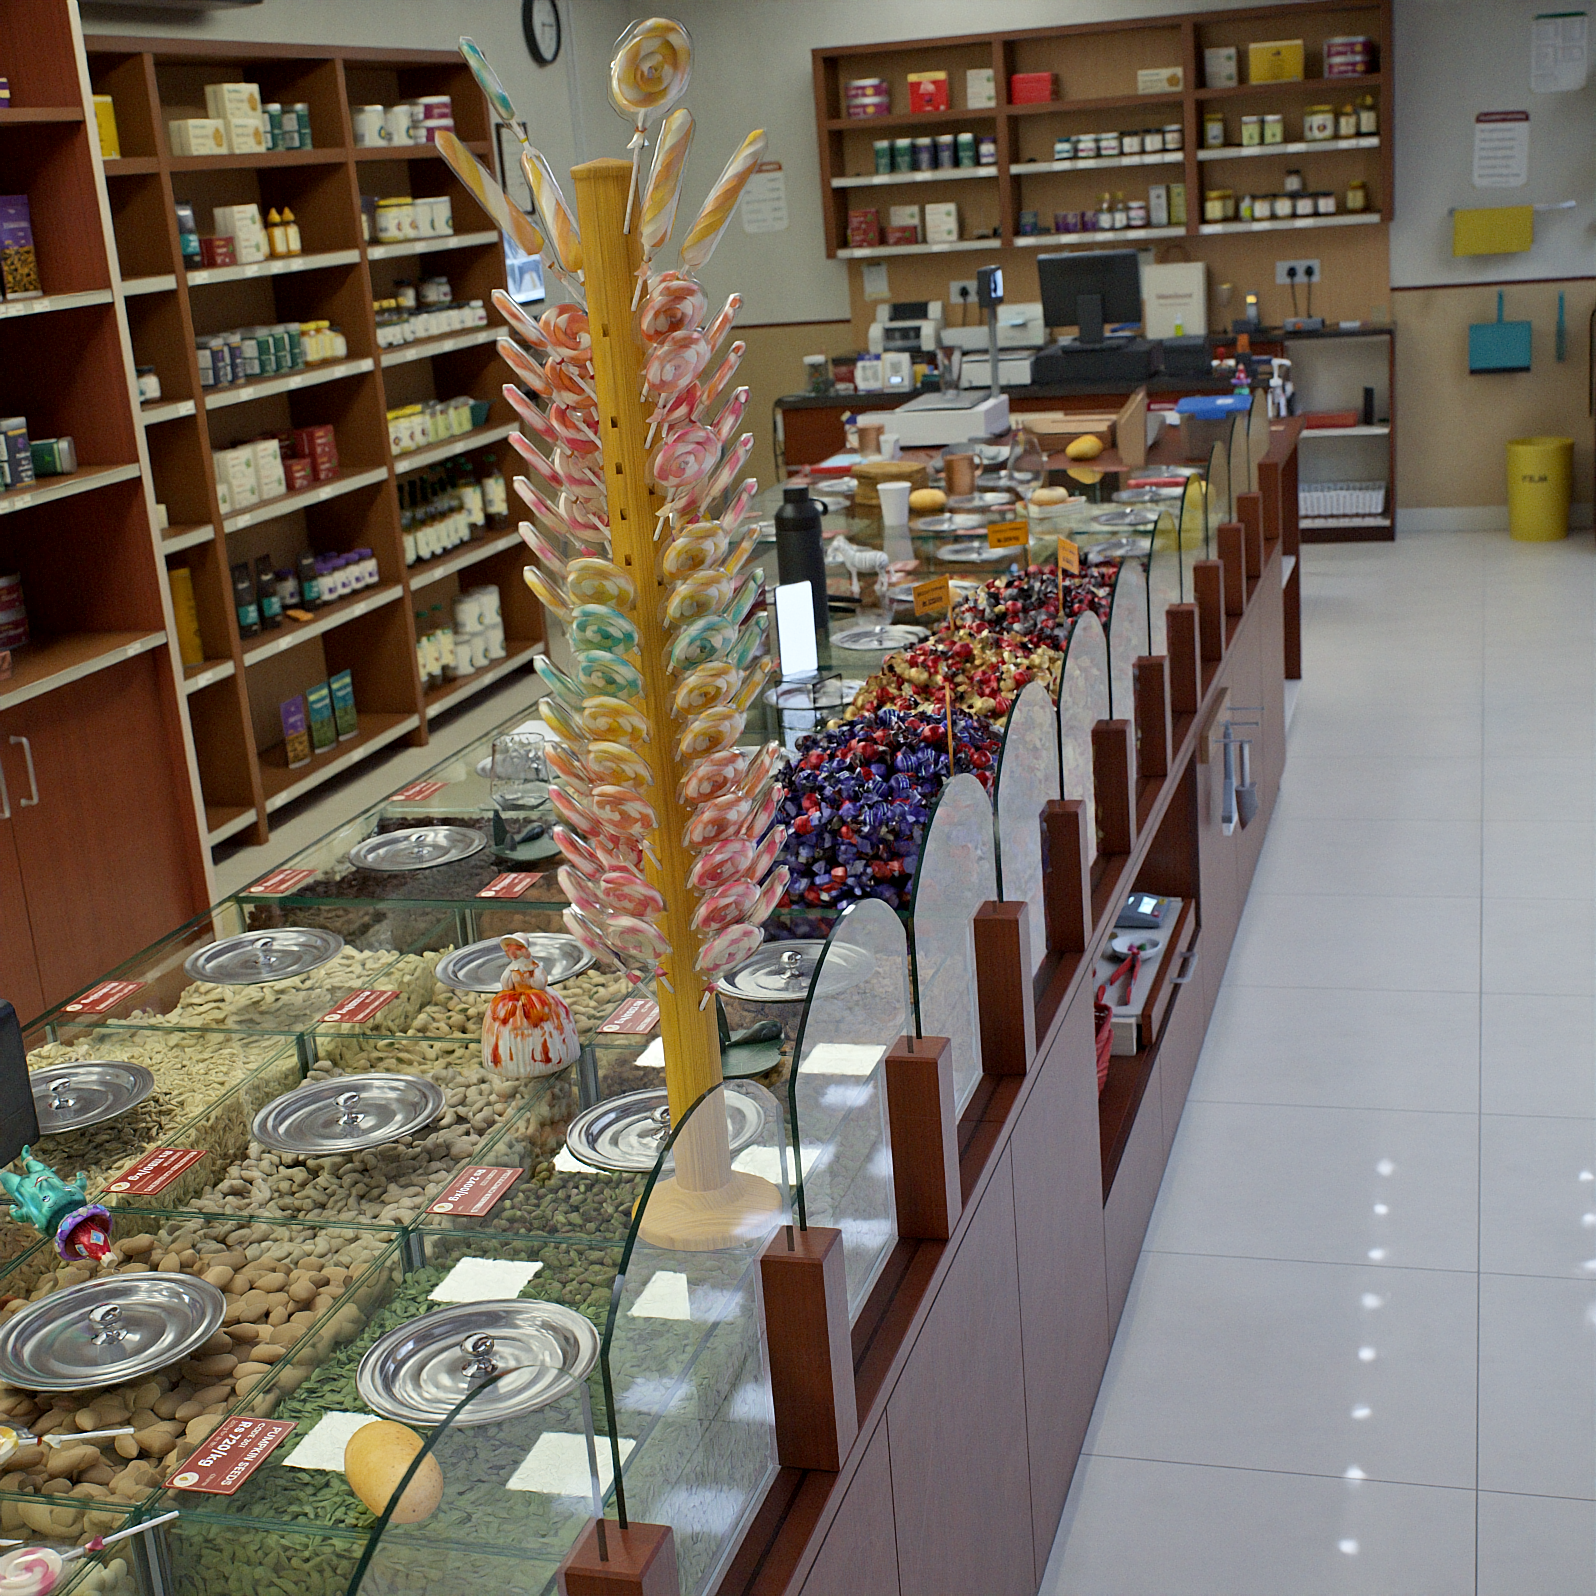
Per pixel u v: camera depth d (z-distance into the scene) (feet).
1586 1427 10.244
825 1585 6.090
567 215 5.624
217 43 20.227
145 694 15.905
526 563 27.123
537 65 29.760
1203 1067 14.467
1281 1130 13.482
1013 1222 8.511
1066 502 17.541
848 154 32.623
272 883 9.785
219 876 20.245
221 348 20.730
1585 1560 9.319
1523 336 30.480
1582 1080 13.830
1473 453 31.421
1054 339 32.553
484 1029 7.535
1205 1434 10.430
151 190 19.470
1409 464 31.705
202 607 20.515
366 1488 4.990
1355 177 30.782
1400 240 30.891
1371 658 24.809
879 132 32.408
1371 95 30.428
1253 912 17.205
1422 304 31.048
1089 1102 10.145
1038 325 31.652
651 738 5.930
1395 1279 11.668
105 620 16.028
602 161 5.559
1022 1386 8.696
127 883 15.706
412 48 23.896
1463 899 17.119
